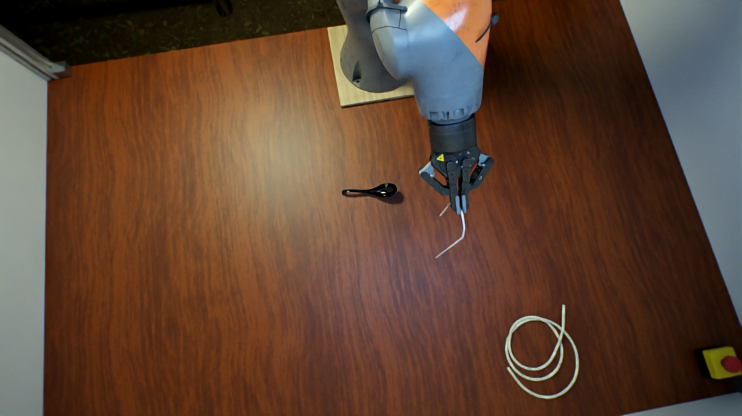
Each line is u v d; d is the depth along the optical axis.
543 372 1.107
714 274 1.170
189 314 1.140
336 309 1.144
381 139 1.265
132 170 1.239
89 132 1.268
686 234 1.197
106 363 1.109
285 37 1.349
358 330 1.131
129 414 1.079
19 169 1.139
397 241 1.190
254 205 1.214
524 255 1.181
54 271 1.167
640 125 1.278
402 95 1.284
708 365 1.076
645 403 1.089
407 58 0.549
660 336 1.129
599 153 1.256
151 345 1.120
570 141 1.265
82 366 1.107
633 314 1.143
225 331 1.130
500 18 1.369
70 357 1.112
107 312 1.141
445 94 0.579
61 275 1.164
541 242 1.190
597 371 1.108
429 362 1.112
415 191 1.226
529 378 1.097
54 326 1.131
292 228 1.198
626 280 1.165
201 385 1.097
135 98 1.296
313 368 1.107
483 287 1.160
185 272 1.167
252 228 1.198
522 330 1.132
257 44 1.343
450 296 1.153
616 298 1.153
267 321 1.136
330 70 1.321
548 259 1.179
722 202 1.128
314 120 1.280
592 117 1.284
